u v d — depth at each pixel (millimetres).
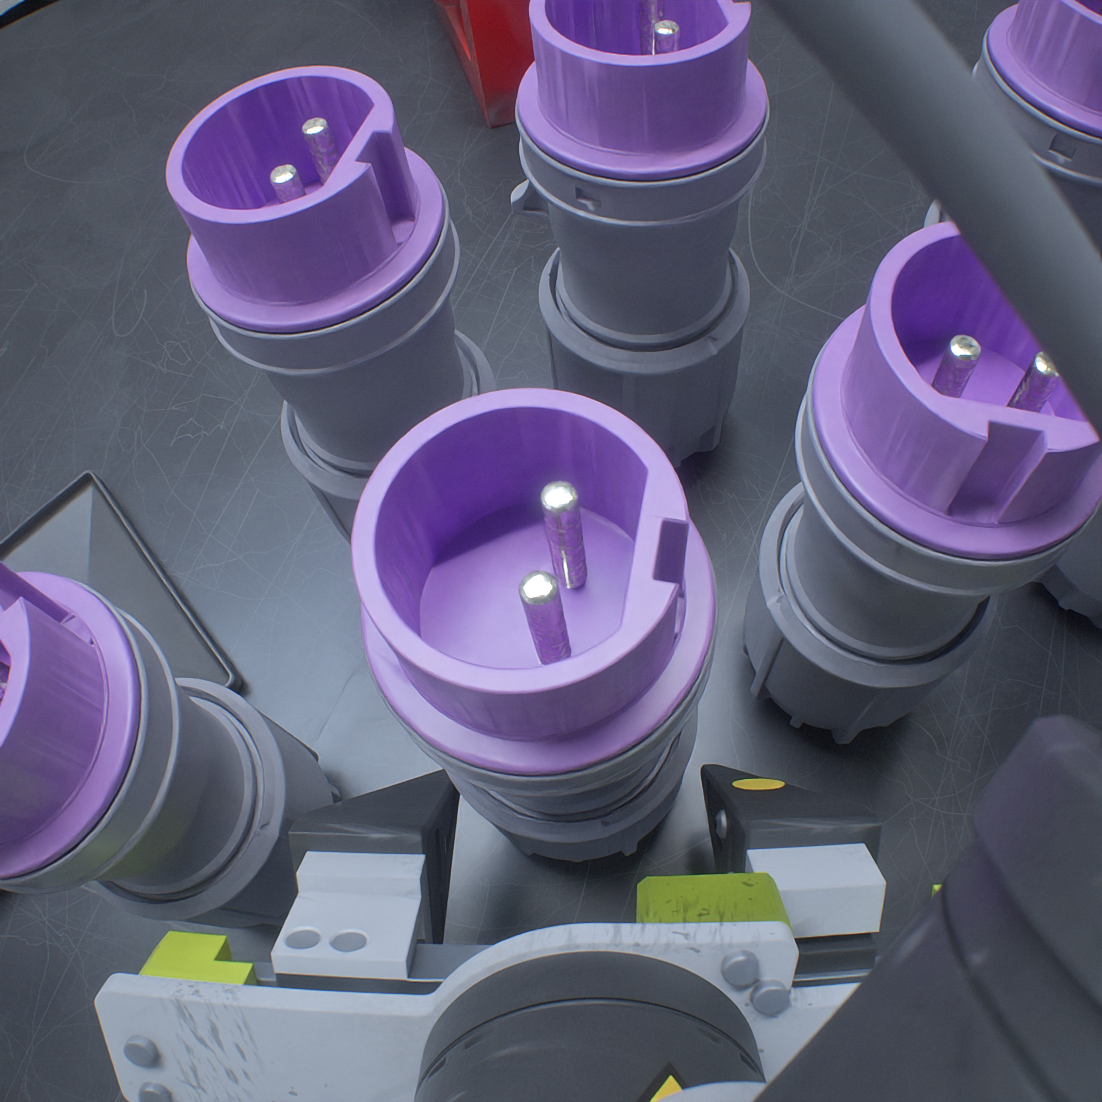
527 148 202
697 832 264
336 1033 137
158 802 155
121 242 393
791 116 384
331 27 447
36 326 378
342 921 154
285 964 144
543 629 133
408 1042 137
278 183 166
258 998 138
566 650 145
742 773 214
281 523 321
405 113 408
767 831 166
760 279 346
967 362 135
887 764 265
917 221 352
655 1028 115
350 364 191
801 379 325
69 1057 249
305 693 294
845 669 208
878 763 266
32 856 138
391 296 182
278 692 295
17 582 141
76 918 268
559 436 142
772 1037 134
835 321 334
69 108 448
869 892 153
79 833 139
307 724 289
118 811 146
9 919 270
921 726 269
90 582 316
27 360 370
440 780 214
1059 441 125
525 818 198
